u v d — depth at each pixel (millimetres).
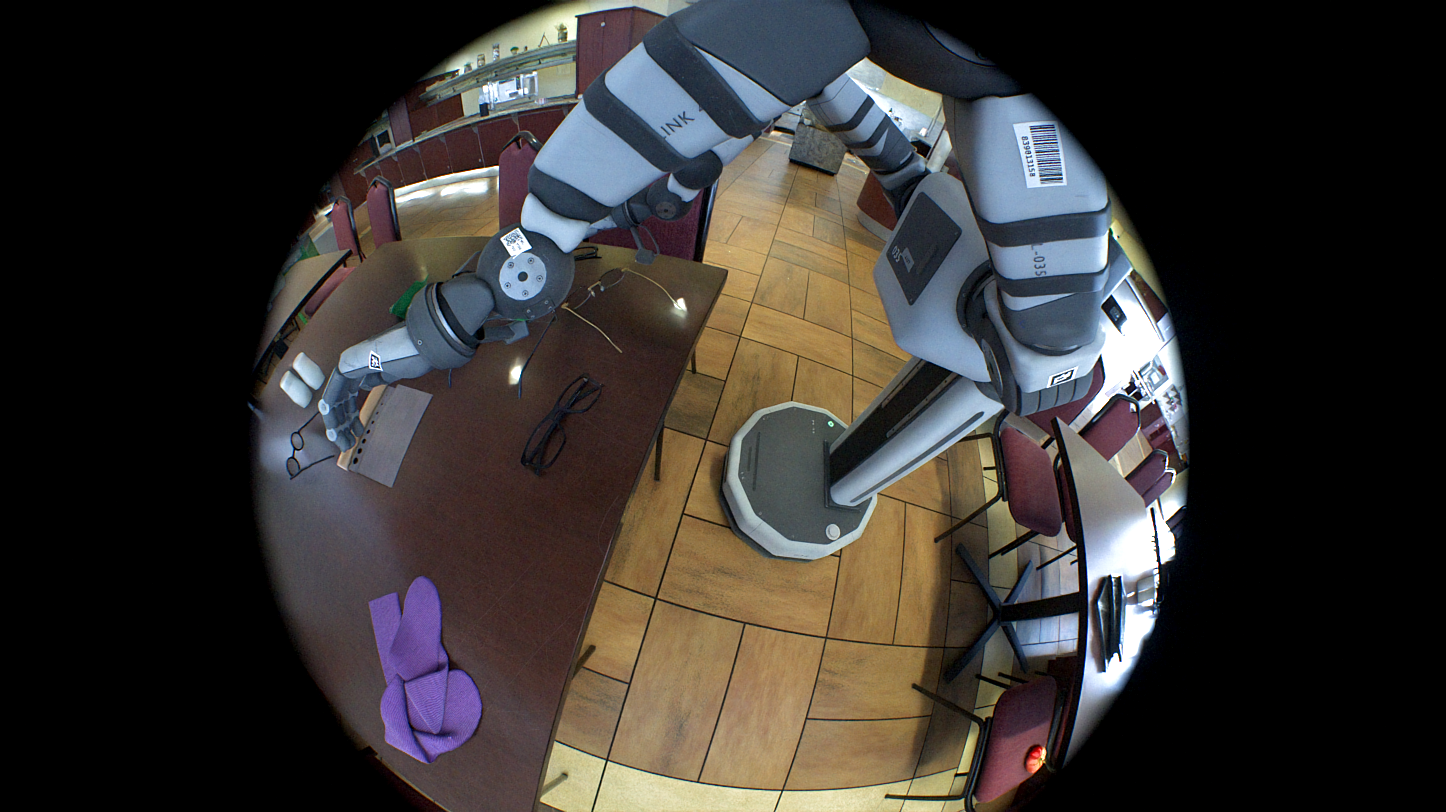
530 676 234
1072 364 132
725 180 2671
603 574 310
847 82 225
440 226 1868
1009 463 883
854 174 4127
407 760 129
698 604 961
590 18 910
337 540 225
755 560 1054
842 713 826
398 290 442
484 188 2308
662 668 849
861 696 859
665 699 802
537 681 233
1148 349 543
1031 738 386
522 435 349
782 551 862
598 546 309
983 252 213
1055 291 94
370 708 143
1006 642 973
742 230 2086
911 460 615
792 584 1031
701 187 341
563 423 364
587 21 937
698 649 894
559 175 120
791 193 2756
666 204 360
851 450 830
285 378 212
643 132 93
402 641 195
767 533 860
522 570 282
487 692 213
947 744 744
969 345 295
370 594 215
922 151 1942
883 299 413
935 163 1694
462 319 147
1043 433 1368
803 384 1439
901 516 1208
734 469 928
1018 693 483
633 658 850
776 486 922
